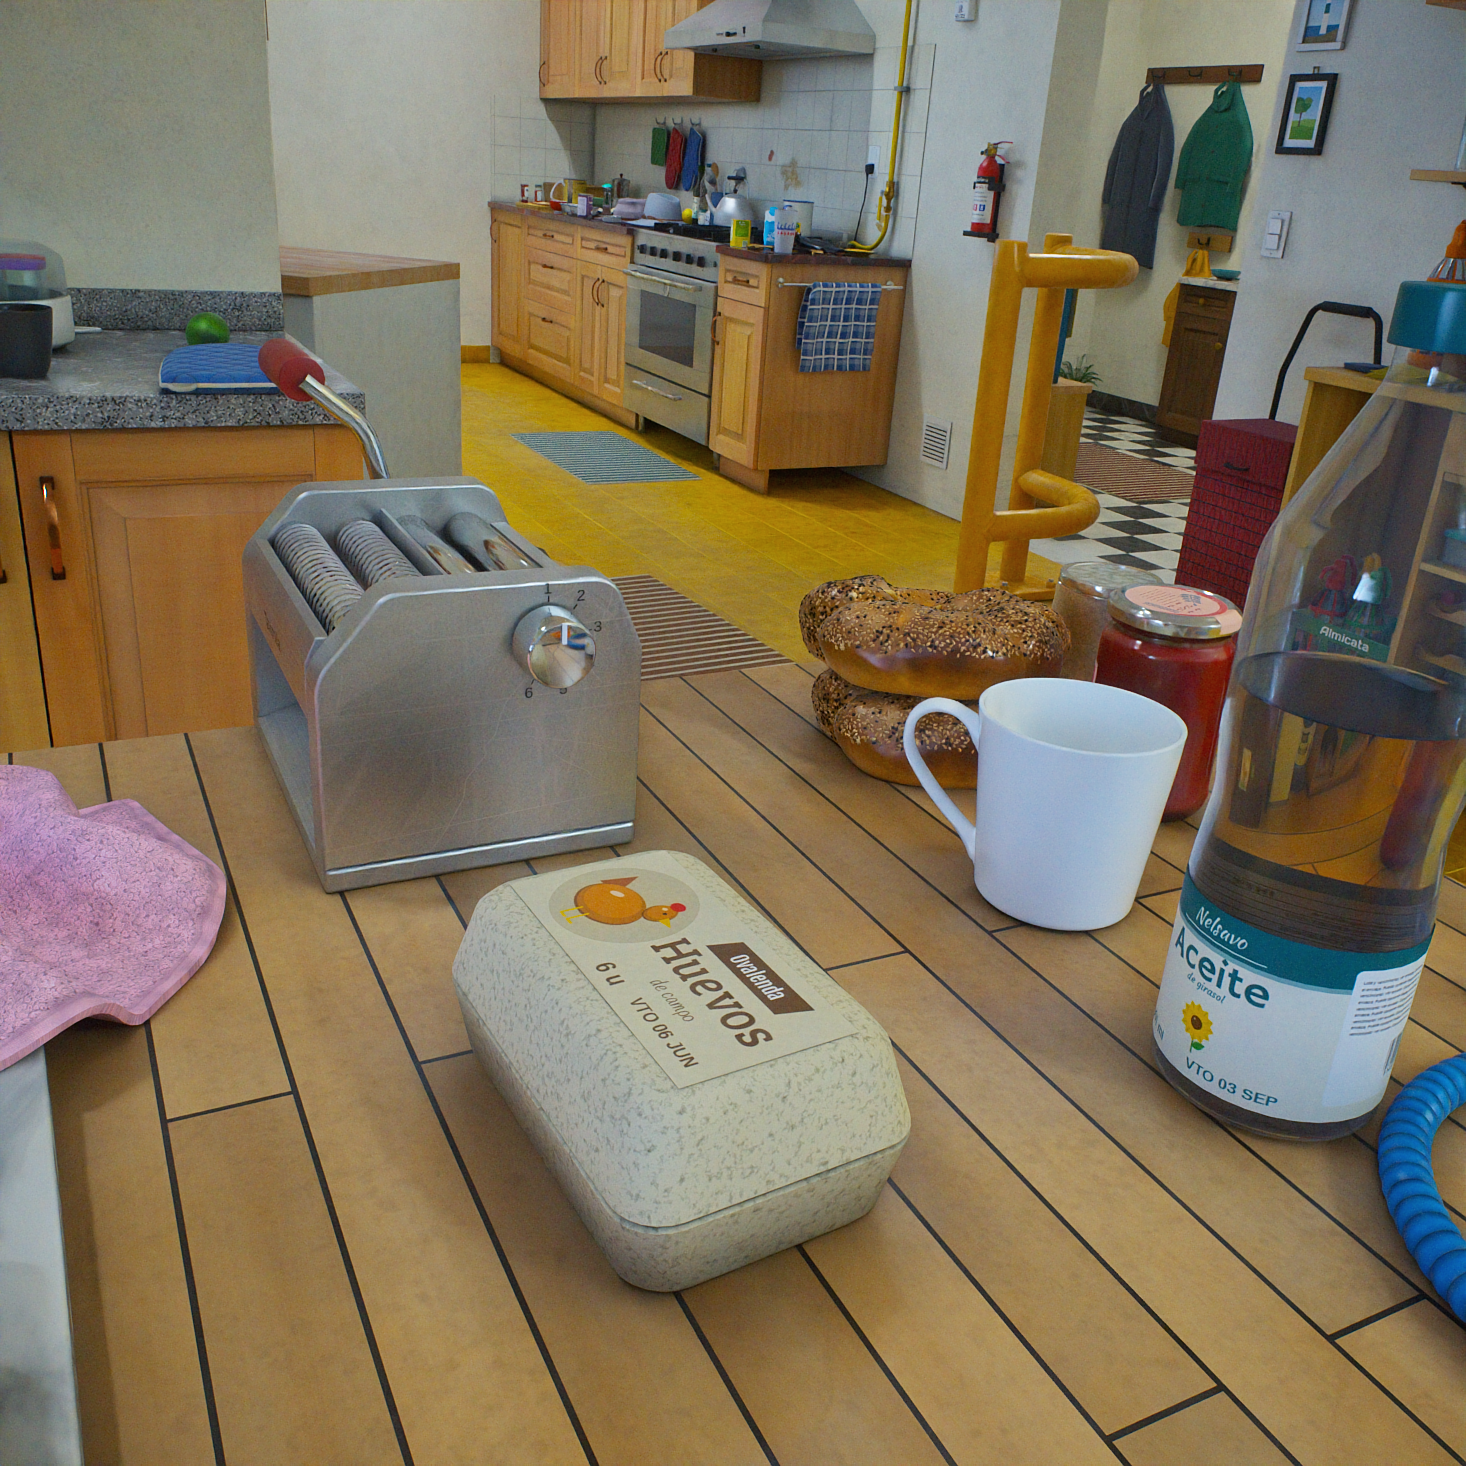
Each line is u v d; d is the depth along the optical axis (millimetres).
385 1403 353
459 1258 400
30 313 1632
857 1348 380
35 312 1636
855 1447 350
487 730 591
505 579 575
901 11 5086
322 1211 414
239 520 1742
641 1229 371
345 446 1767
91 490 1659
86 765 687
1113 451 6664
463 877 608
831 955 568
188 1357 362
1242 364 3849
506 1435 347
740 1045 393
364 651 552
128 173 2045
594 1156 384
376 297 3013
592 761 620
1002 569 4248
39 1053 444
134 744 714
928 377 5198
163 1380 355
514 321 7582
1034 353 3990
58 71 1959
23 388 1605
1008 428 4859
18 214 2001
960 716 605
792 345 5130
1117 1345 387
